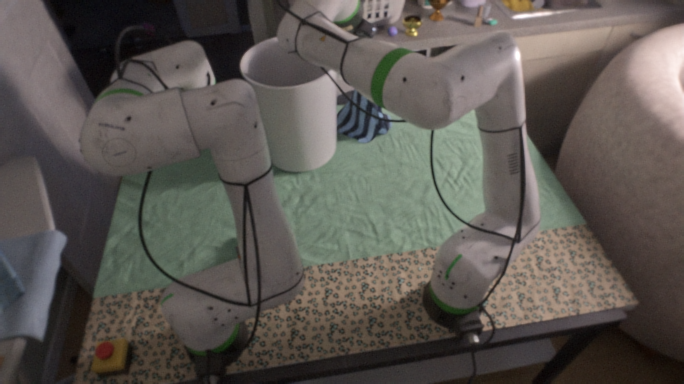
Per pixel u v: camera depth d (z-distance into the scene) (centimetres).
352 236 128.5
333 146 147.5
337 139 157.5
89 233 201.0
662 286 129.6
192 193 142.3
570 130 166.6
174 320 88.4
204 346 95.5
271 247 87.3
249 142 75.6
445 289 99.0
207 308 89.2
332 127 140.4
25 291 102.7
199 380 102.4
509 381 168.9
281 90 119.2
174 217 135.7
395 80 79.0
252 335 79.2
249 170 78.0
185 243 128.9
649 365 170.6
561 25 176.9
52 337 179.7
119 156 67.8
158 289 118.9
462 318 102.9
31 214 120.0
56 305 187.1
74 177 197.5
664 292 130.1
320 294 116.2
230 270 92.9
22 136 161.5
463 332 101.4
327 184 142.8
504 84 85.3
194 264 123.8
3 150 149.5
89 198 208.4
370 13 179.7
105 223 220.2
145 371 103.9
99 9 403.2
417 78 76.3
